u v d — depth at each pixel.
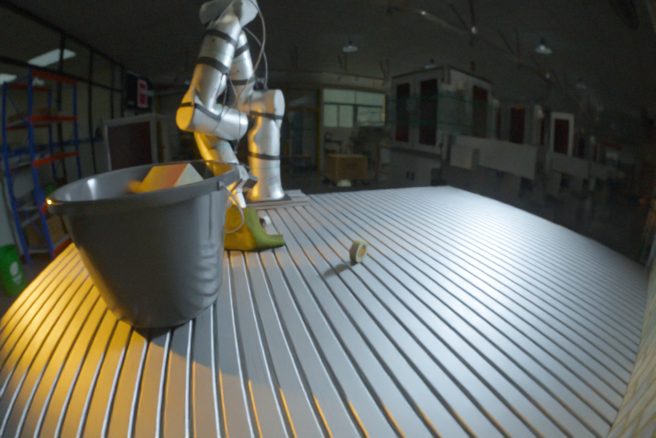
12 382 0.160
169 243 0.317
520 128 3.342
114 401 0.231
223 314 0.431
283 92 6.238
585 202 4.300
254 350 0.353
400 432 0.215
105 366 0.273
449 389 0.258
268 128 0.955
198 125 0.668
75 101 2.268
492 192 4.182
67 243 2.172
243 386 0.292
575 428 0.110
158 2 2.453
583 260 0.493
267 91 0.931
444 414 0.223
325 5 3.108
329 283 0.533
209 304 0.421
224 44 0.640
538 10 1.690
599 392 0.131
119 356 0.299
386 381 0.291
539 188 3.703
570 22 1.495
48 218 1.989
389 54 5.398
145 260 0.304
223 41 0.635
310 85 10.057
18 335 0.253
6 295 1.202
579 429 0.104
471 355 0.307
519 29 2.426
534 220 0.863
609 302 0.292
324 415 0.248
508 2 1.864
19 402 0.139
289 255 0.681
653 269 0.236
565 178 4.085
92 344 0.307
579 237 0.652
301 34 4.416
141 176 0.523
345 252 0.669
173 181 0.347
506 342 0.311
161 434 0.206
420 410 0.238
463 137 2.462
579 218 3.121
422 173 3.138
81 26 2.310
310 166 7.170
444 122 2.535
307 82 9.872
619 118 3.837
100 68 4.535
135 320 0.340
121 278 0.301
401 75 3.206
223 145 0.787
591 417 0.105
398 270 0.573
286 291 0.506
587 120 6.375
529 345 0.288
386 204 1.090
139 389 0.262
